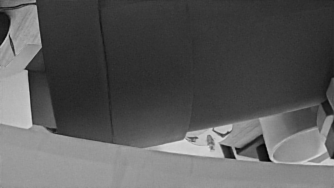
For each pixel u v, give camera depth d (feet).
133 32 0.255
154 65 0.261
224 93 0.301
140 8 0.257
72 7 0.247
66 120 0.262
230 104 0.307
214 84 0.295
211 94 0.299
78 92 0.255
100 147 0.185
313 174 0.165
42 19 0.243
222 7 0.269
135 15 0.256
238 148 1.755
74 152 0.179
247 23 0.276
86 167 0.168
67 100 0.256
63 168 0.167
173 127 0.293
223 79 0.295
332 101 0.307
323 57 0.303
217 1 0.269
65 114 0.260
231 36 0.278
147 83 0.263
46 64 0.246
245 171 0.170
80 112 0.261
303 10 0.279
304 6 0.278
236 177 0.164
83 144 0.187
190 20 0.268
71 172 0.165
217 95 0.301
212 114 0.309
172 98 0.273
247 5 0.272
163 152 0.185
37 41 1.181
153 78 0.263
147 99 0.268
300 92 0.316
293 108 0.326
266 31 0.282
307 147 1.230
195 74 0.288
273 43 0.288
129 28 0.255
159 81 0.265
